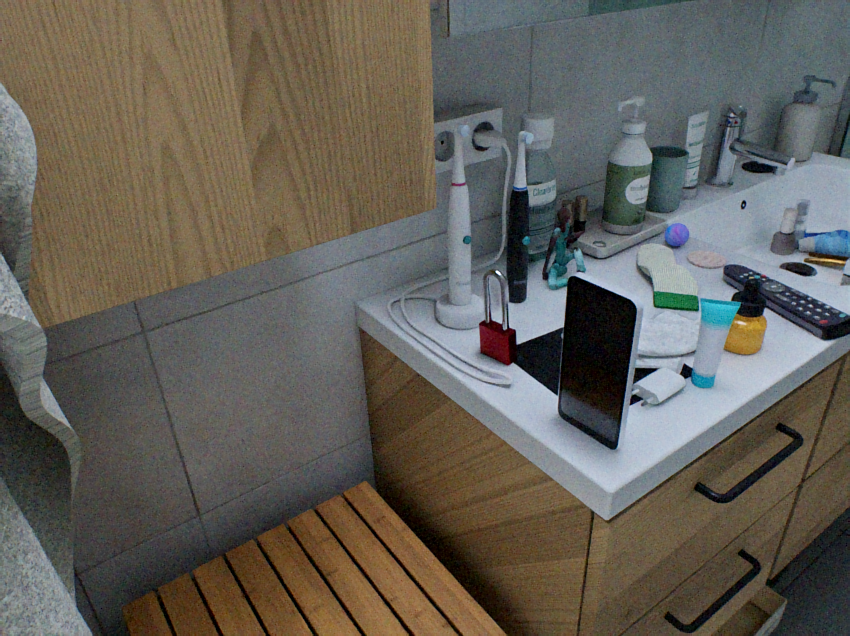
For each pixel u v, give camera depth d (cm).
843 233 122.2
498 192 100.3
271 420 91.9
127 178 43.7
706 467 70.5
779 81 133.8
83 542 82.2
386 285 94.4
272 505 98.5
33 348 15.1
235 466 91.4
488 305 75.3
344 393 97.9
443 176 92.8
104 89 40.9
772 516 92.2
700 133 115.2
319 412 96.5
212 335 81.3
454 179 76.8
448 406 79.8
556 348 79.2
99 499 81.1
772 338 79.1
